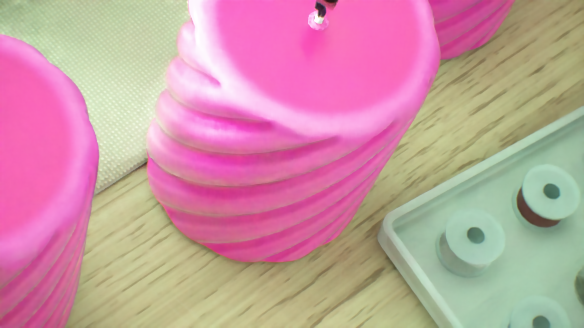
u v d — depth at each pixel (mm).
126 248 434
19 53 354
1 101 345
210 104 372
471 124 483
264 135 368
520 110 490
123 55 465
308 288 440
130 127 452
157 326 423
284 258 439
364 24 381
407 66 378
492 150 479
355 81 372
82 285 425
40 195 336
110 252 432
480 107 487
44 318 379
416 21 386
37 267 342
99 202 439
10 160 338
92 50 463
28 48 355
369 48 378
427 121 479
